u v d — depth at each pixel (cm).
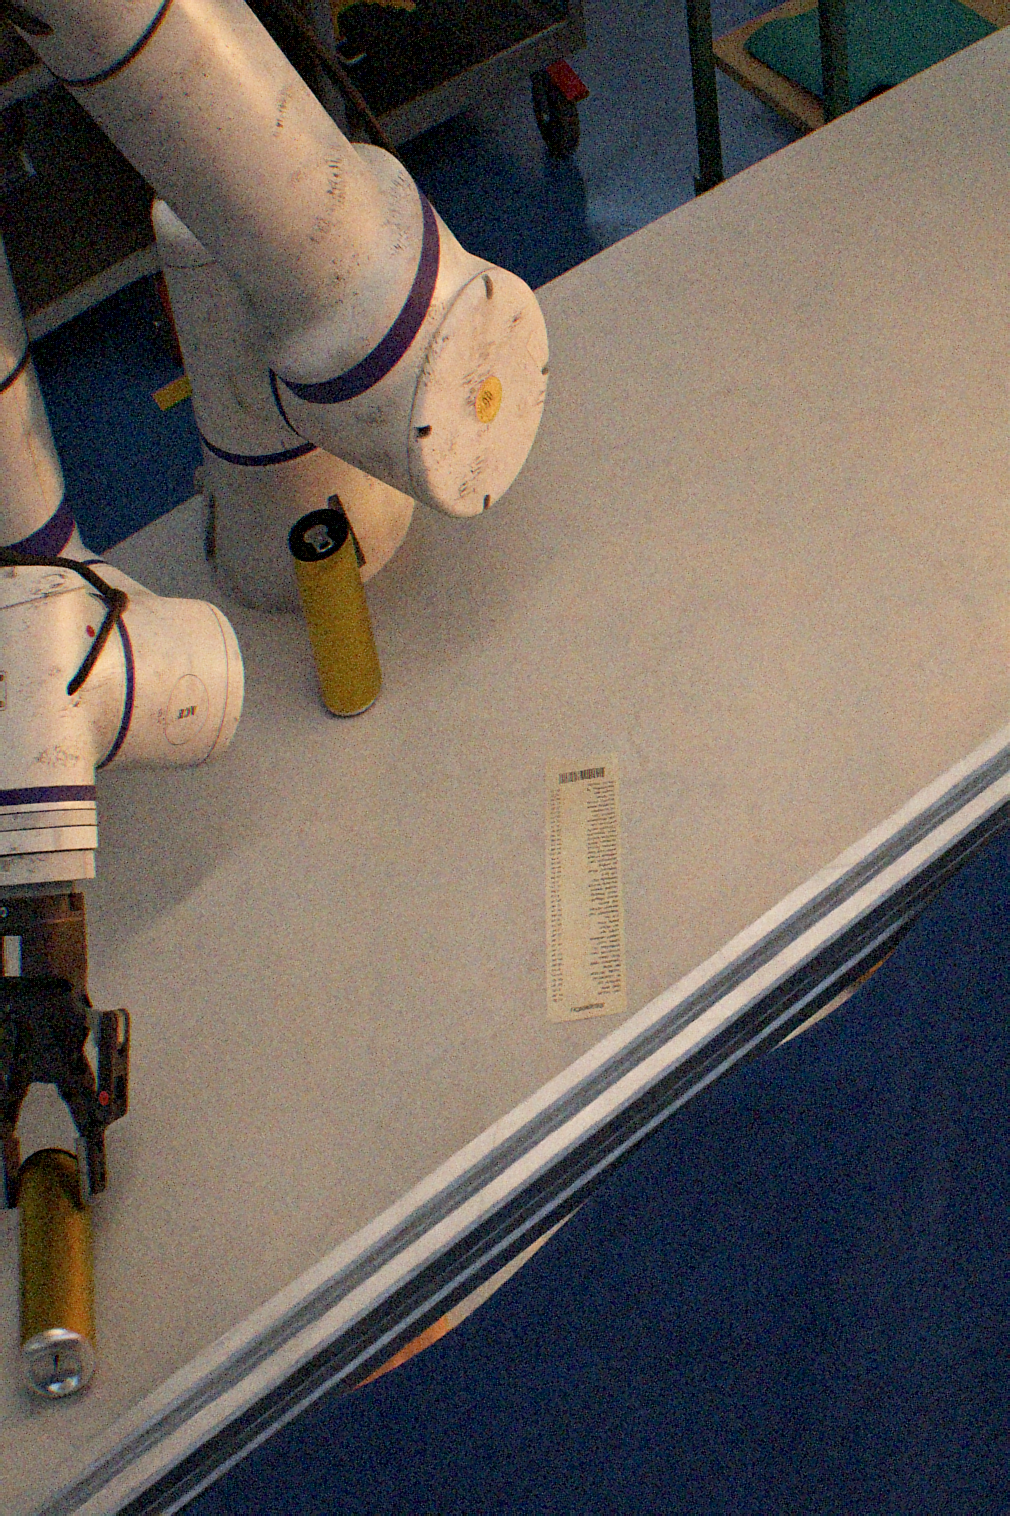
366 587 177.1
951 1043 62.4
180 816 160.5
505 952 151.7
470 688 169.1
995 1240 70.0
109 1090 132.5
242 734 166.1
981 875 60.0
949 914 59.4
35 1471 124.5
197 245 158.2
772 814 160.1
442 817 160.2
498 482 162.5
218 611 149.3
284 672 170.6
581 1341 54.3
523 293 158.9
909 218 210.8
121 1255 135.0
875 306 201.3
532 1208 53.8
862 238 208.7
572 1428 55.4
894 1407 67.5
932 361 195.7
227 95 129.3
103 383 323.5
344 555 159.6
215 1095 143.5
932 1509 73.7
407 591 176.7
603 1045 55.5
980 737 164.9
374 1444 50.1
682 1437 60.2
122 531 300.0
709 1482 62.4
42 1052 132.2
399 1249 52.0
